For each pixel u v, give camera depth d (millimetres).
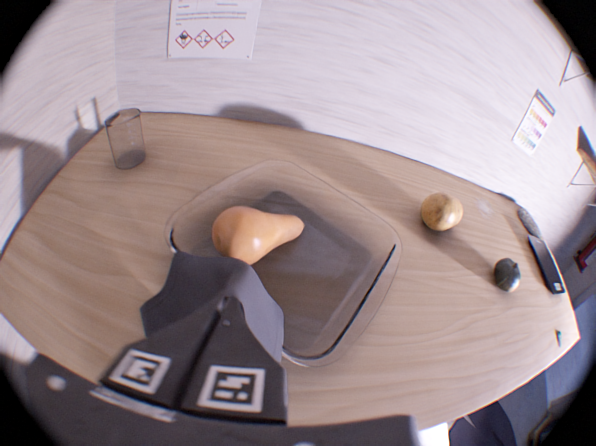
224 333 89
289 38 395
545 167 504
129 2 270
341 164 480
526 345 253
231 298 124
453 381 215
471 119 472
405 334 259
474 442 643
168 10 318
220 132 481
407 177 511
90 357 157
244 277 159
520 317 297
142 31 344
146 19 322
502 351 246
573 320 302
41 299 166
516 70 322
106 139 406
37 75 163
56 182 294
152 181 347
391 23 342
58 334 152
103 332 182
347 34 378
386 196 440
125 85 448
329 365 223
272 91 491
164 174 363
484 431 688
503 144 498
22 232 204
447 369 228
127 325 199
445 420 177
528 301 328
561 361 963
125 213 294
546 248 472
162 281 246
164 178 357
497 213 532
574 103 279
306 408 187
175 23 345
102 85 386
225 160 416
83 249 237
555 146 430
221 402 52
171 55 406
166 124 475
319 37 390
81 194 294
